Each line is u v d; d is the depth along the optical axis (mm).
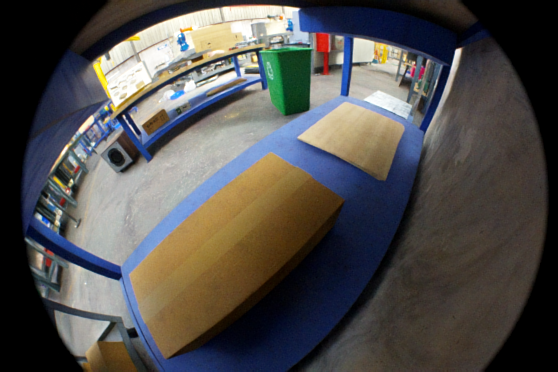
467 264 93
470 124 178
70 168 2240
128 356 166
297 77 857
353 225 415
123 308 383
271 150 622
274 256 265
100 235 641
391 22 191
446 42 115
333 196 323
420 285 173
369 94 1350
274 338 271
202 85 2416
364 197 461
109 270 297
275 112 1144
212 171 825
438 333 69
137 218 696
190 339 176
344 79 831
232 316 235
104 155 782
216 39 953
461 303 67
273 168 383
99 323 267
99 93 103
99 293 391
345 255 372
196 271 255
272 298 330
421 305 135
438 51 160
